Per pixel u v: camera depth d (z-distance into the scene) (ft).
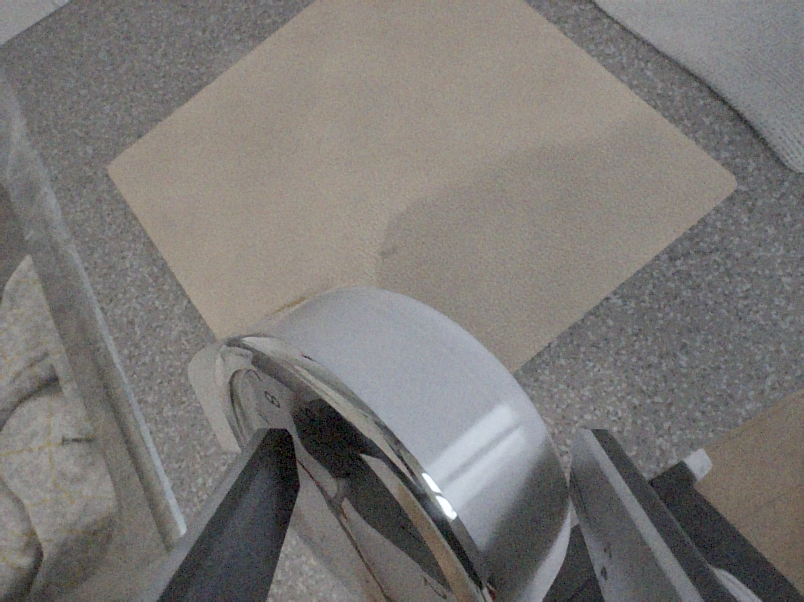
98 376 1.136
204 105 1.267
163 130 1.270
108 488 1.442
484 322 1.016
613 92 1.091
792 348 0.921
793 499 3.349
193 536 0.263
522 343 0.994
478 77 1.155
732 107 1.050
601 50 1.132
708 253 0.987
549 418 0.962
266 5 1.327
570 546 2.945
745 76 1.050
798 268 0.953
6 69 1.429
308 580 0.964
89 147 1.310
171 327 1.144
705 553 2.886
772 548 3.302
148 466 1.059
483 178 1.093
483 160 1.103
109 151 1.296
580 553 2.928
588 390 0.962
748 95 1.048
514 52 1.155
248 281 1.127
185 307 1.150
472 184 1.094
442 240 1.074
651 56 1.108
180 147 1.248
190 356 1.118
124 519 1.046
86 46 1.399
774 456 3.427
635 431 0.931
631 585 0.269
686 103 1.069
